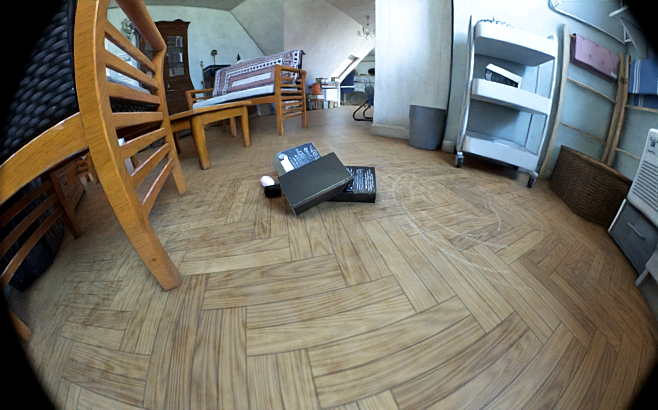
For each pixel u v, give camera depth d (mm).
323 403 161
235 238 419
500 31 454
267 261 363
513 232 425
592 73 373
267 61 1562
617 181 385
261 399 157
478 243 398
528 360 159
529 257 340
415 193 615
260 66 1594
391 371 195
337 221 482
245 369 188
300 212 499
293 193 480
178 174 590
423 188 649
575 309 193
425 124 1055
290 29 2900
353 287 316
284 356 211
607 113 407
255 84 1640
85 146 114
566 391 89
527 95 534
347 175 503
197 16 1893
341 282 326
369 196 539
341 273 343
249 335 232
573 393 79
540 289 260
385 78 1249
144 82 289
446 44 922
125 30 930
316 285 319
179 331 211
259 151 1105
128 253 333
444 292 296
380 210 526
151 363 151
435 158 984
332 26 3472
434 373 184
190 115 712
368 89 5310
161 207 543
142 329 191
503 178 786
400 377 186
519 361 164
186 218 486
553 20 370
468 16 653
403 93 1250
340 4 2764
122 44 140
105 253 314
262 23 2676
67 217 287
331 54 4594
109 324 169
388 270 347
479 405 132
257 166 857
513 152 684
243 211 521
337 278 333
